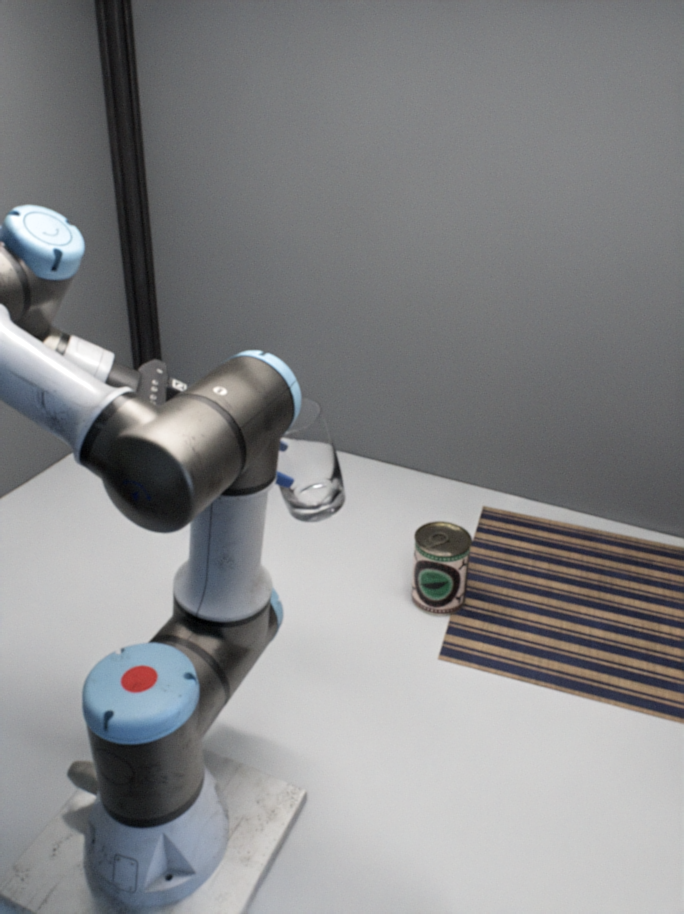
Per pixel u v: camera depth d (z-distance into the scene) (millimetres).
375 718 847
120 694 581
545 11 935
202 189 1243
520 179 1035
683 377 1065
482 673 912
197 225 1278
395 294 1187
